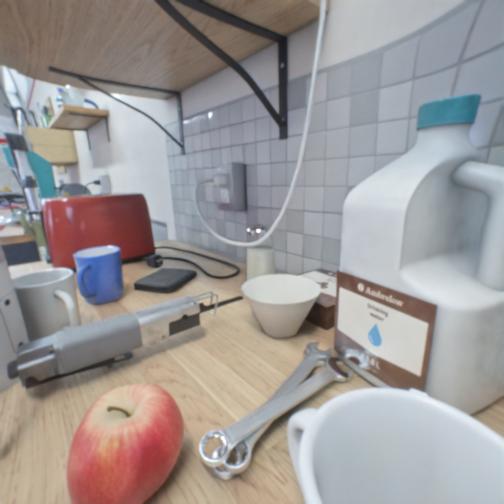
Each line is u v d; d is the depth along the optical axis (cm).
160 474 20.2
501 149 35.5
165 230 120.0
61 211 69.7
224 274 70.2
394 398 14.5
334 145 52.6
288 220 64.9
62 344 31.0
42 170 196.5
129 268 77.3
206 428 27.2
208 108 80.7
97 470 18.5
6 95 562.5
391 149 45.1
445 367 25.5
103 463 18.5
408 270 26.8
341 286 33.4
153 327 37.1
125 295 59.3
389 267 27.6
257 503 20.9
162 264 76.4
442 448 13.7
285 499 21.1
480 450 12.7
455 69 37.5
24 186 112.9
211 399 30.9
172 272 67.2
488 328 25.3
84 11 49.2
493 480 12.6
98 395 31.7
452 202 28.4
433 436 13.9
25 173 116.8
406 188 26.0
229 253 86.0
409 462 14.7
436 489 14.3
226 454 21.6
